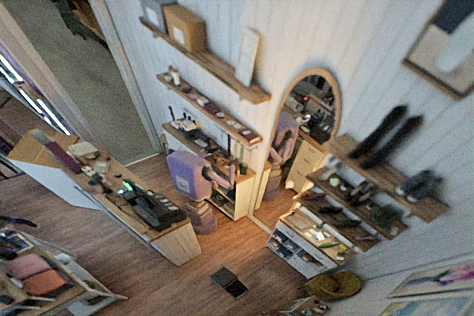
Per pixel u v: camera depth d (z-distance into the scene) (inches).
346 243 76.58
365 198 52.94
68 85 120.93
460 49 27.93
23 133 107.46
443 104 33.39
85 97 120.24
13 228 63.69
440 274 48.04
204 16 46.45
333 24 34.34
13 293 49.93
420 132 37.99
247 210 105.69
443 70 30.25
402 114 36.66
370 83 37.15
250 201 98.14
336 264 76.23
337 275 87.91
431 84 31.99
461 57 28.38
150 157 114.92
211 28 47.51
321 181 54.51
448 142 36.58
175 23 46.88
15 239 62.15
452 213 45.22
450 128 35.04
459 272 43.48
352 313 62.59
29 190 99.11
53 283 56.66
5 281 50.43
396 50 32.13
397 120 36.83
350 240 63.38
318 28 35.90
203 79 60.24
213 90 61.00
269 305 100.38
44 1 138.36
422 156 40.65
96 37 135.85
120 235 99.39
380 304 55.73
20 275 56.22
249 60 45.42
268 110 54.49
